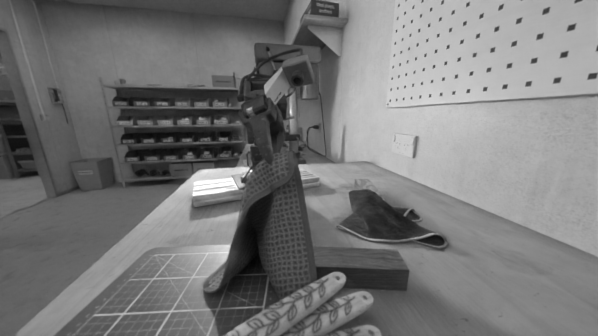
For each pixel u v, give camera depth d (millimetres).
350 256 274
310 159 1540
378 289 260
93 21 3073
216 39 3447
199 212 471
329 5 1130
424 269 293
